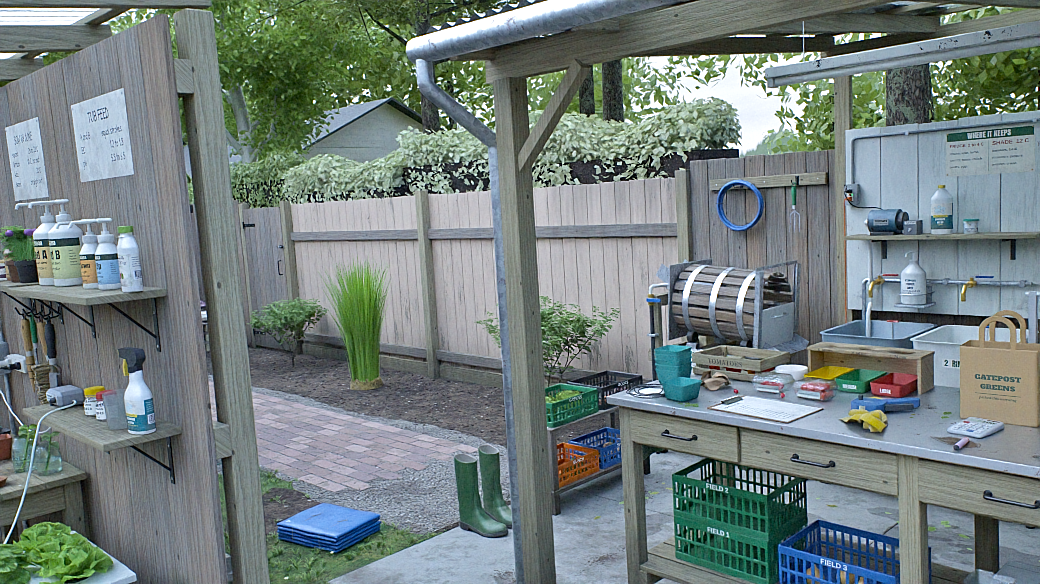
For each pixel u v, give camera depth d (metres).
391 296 8.471
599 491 4.721
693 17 2.487
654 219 6.073
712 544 3.406
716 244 5.690
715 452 2.944
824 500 4.404
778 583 3.062
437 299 7.955
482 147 8.077
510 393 3.221
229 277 2.130
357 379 7.717
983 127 4.394
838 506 4.314
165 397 2.259
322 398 7.463
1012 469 2.259
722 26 2.425
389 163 8.986
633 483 3.232
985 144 4.395
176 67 2.020
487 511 4.416
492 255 7.339
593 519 4.324
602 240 6.442
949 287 4.603
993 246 4.429
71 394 2.499
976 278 4.504
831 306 5.174
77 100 2.439
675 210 5.937
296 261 9.696
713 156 6.325
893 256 4.791
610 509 4.445
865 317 4.909
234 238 2.136
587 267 6.581
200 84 2.062
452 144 8.459
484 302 7.488
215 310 2.121
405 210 8.134
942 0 3.039
